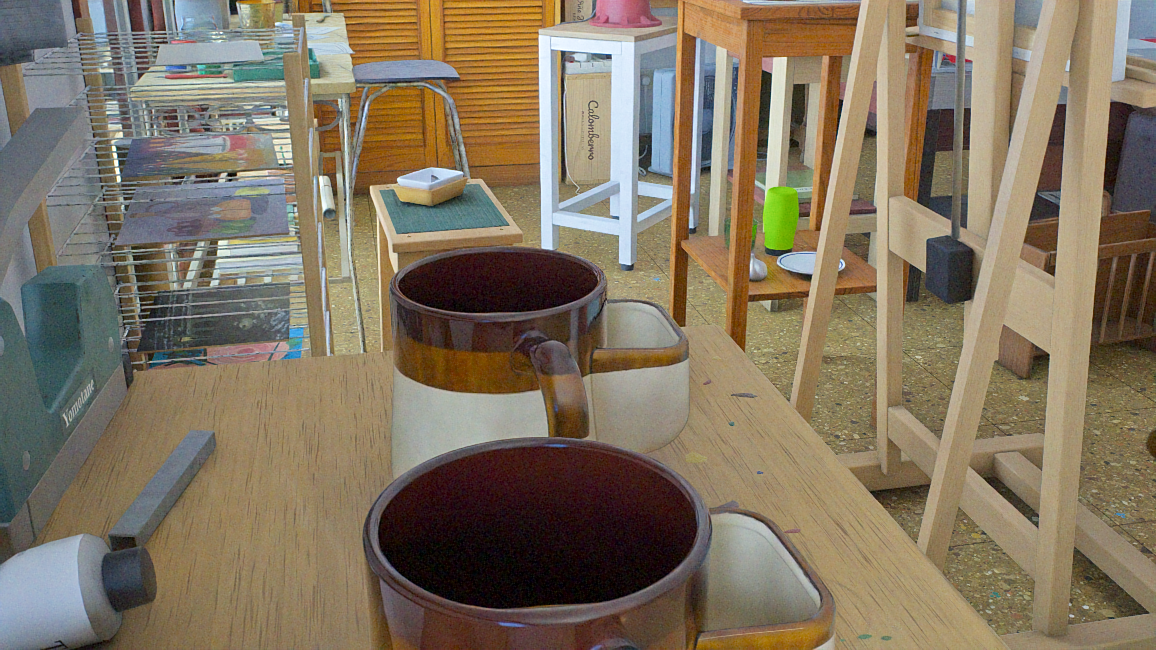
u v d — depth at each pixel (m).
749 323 2.857
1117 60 1.292
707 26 2.146
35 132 0.508
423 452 0.441
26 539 0.446
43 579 0.372
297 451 0.525
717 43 2.098
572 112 4.058
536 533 0.332
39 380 0.496
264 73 2.267
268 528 0.463
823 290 1.826
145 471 0.507
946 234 1.639
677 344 0.452
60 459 0.485
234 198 1.816
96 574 0.379
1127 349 2.701
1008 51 1.475
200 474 0.505
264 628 0.401
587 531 0.329
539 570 0.338
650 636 0.255
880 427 1.991
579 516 0.328
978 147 1.561
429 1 3.846
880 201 1.830
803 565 0.307
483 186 2.358
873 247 2.998
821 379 2.537
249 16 2.520
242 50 1.603
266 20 2.535
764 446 0.530
